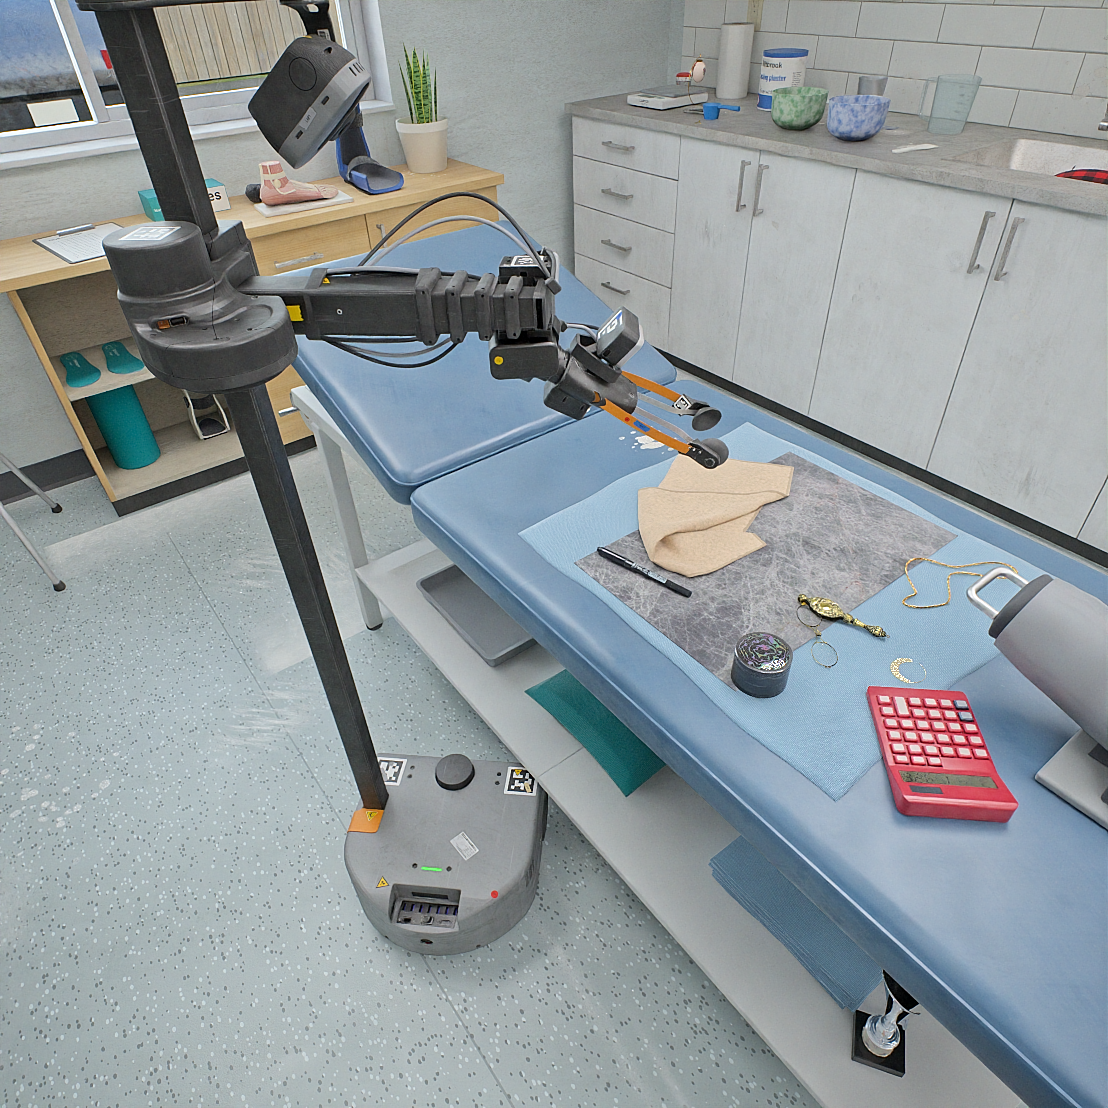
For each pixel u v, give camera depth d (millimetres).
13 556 2301
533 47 2858
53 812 1604
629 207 2912
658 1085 1187
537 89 2950
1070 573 997
